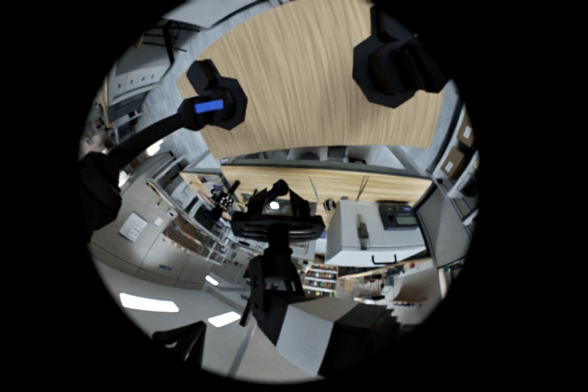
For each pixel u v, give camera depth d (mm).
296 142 386
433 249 561
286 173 463
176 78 824
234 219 157
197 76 233
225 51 205
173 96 1024
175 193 1735
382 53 88
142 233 1312
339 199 476
